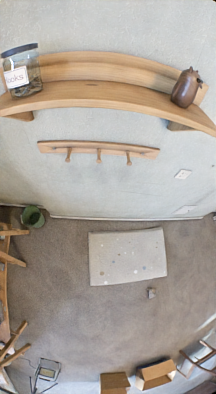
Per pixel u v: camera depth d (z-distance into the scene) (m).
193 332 0.760
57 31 0.112
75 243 1.300
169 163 0.571
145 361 0.601
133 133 0.433
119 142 0.477
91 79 0.245
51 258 1.204
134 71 0.217
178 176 0.649
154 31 0.104
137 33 0.121
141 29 0.107
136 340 0.803
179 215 1.365
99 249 1.279
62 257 1.222
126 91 0.217
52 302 0.989
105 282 1.132
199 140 0.412
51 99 0.179
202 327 0.772
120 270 1.197
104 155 0.548
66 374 0.442
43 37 0.120
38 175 0.680
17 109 0.180
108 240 1.327
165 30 0.092
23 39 0.107
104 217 1.387
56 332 0.814
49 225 1.358
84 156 0.554
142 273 1.190
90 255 1.245
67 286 1.090
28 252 1.199
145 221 1.462
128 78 0.238
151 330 0.865
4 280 0.791
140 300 1.057
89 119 0.384
